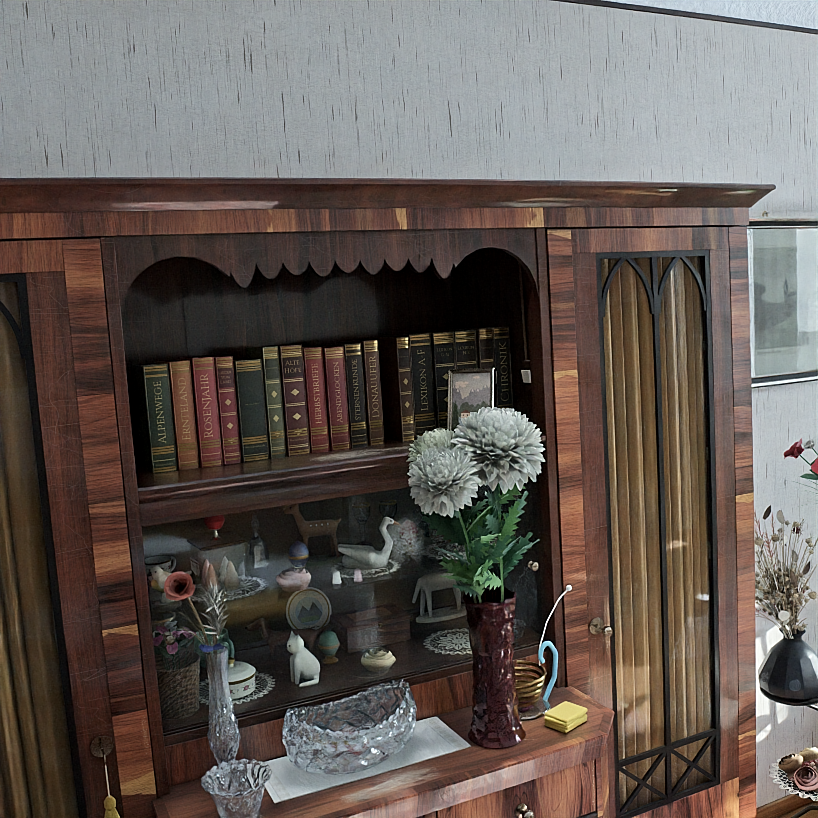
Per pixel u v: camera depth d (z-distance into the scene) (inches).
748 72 101.44
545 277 69.93
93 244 55.40
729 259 77.80
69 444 55.66
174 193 56.21
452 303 85.06
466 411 70.36
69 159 71.41
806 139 106.08
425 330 84.04
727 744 81.97
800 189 106.17
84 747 57.28
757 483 106.37
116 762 58.22
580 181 68.49
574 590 73.06
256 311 77.02
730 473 79.61
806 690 93.71
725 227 77.38
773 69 103.07
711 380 77.92
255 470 62.42
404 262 64.88
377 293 81.71
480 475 59.94
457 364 73.78
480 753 63.20
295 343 78.72
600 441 73.17
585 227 71.63
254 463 65.65
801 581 94.09
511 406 76.24
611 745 76.00
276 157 78.68
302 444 68.26
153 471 63.67
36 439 54.85
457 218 65.94
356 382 69.95
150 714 59.10
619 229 72.52
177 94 74.66
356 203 62.14
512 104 88.46
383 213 63.40
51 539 55.62
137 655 58.32
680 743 79.47
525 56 88.72
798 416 108.58
